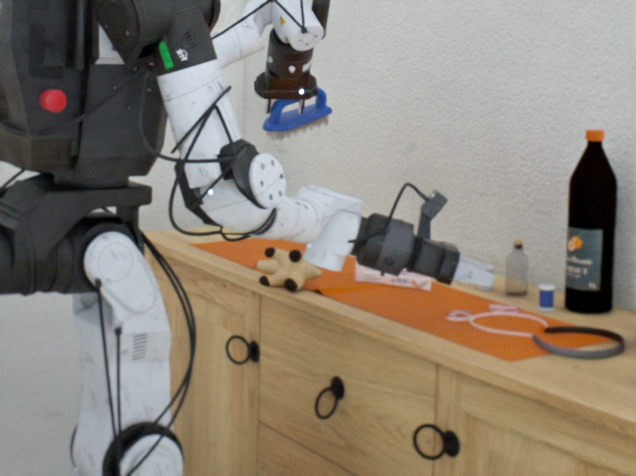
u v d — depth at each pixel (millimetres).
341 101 2837
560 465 1606
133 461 1855
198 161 1665
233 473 2360
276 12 2313
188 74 1695
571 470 1588
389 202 2671
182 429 2544
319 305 2090
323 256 1918
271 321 2243
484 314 2013
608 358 1762
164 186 3101
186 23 1702
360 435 1995
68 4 1783
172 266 2590
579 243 2038
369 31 2749
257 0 2317
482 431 1746
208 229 2794
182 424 2544
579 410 1558
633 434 1476
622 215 2094
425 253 1906
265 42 3131
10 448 2880
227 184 1726
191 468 2507
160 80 1717
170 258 2599
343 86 2831
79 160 1795
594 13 2166
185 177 1731
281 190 1746
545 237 2256
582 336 1885
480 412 1743
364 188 2751
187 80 1695
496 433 1721
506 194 2351
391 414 1925
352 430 2015
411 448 1878
